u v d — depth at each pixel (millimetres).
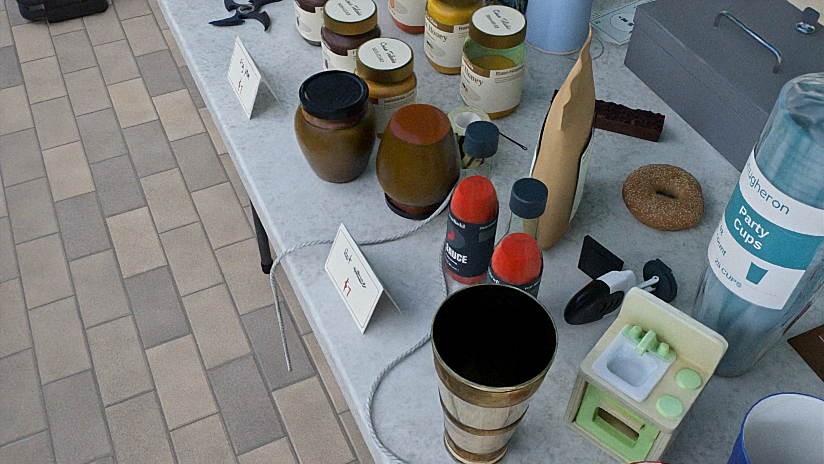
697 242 825
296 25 1051
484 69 890
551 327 564
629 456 647
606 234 830
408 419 682
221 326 1637
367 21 919
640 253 813
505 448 650
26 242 1782
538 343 588
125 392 1530
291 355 1593
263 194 861
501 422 576
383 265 797
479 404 547
